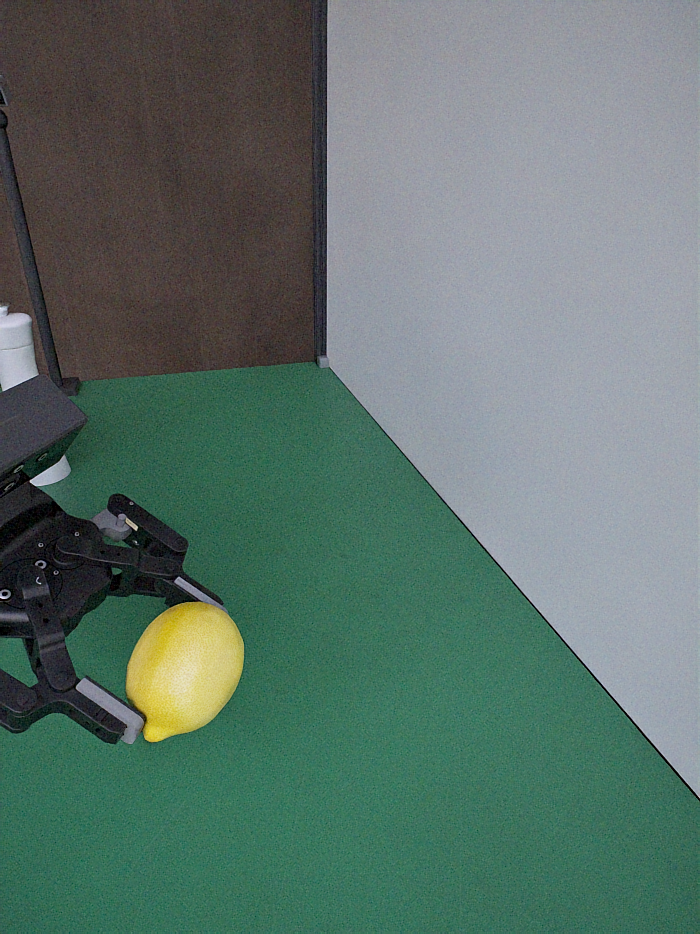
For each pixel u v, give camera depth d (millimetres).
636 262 376
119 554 343
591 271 415
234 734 419
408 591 556
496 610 536
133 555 345
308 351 1899
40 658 292
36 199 1493
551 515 498
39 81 1387
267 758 404
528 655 490
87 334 1678
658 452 379
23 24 1332
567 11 404
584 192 412
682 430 359
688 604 372
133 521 368
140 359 1755
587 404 437
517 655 490
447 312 627
